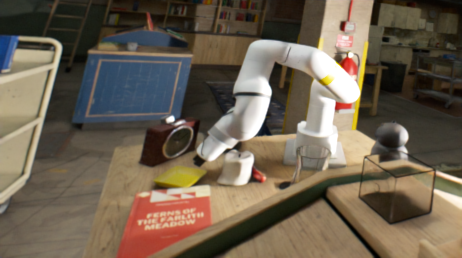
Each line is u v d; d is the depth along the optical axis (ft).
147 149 2.788
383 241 1.342
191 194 2.217
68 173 6.687
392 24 28.101
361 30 8.209
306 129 3.332
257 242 1.506
